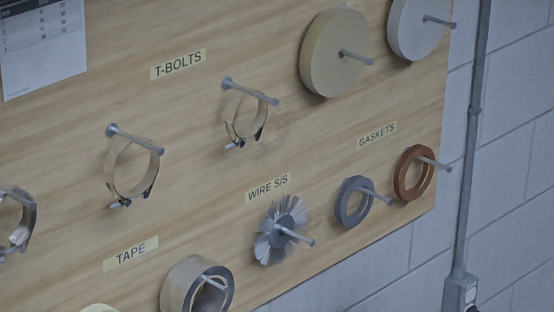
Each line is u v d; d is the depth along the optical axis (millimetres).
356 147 2480
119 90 1983
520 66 2860
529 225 3147
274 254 2358
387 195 2614
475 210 2935
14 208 1913
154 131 2069
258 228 2348
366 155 2513
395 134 2559
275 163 2319
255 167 2282
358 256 2656
